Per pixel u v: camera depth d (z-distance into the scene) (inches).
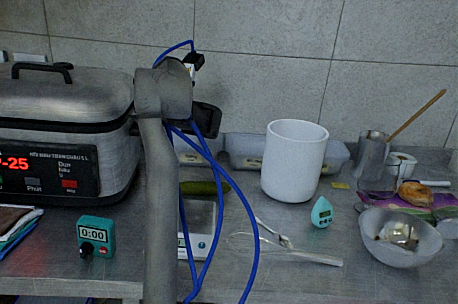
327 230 35.89
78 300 59.45
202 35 44.01
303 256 31.30
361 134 45.44
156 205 20.07
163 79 19.91
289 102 47.43
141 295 29.06
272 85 46.49
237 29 43.68
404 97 47.06
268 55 44.99
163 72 20.21
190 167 44.81
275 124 39.86
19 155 32.16
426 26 43.49
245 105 47.66
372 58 45.02
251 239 33.82
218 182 23.24
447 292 30.23
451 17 43.10
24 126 31.44
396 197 42.05
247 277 29.71
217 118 38.99
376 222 35.10
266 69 45.64
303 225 36.28
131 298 29.20
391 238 34.97
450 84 46.35
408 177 46.32
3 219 32.37
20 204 36.10
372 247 31.44
